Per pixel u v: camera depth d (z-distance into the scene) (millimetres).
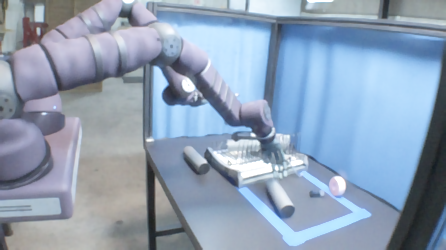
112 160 2780
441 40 753
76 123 817
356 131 1096
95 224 1816
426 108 825
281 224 837
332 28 1193
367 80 1037
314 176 1161
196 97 1050
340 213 901
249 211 897
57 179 503
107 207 2025
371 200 984
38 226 1687
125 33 543
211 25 1387
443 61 193
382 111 987
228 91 808
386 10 7803
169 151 1303
